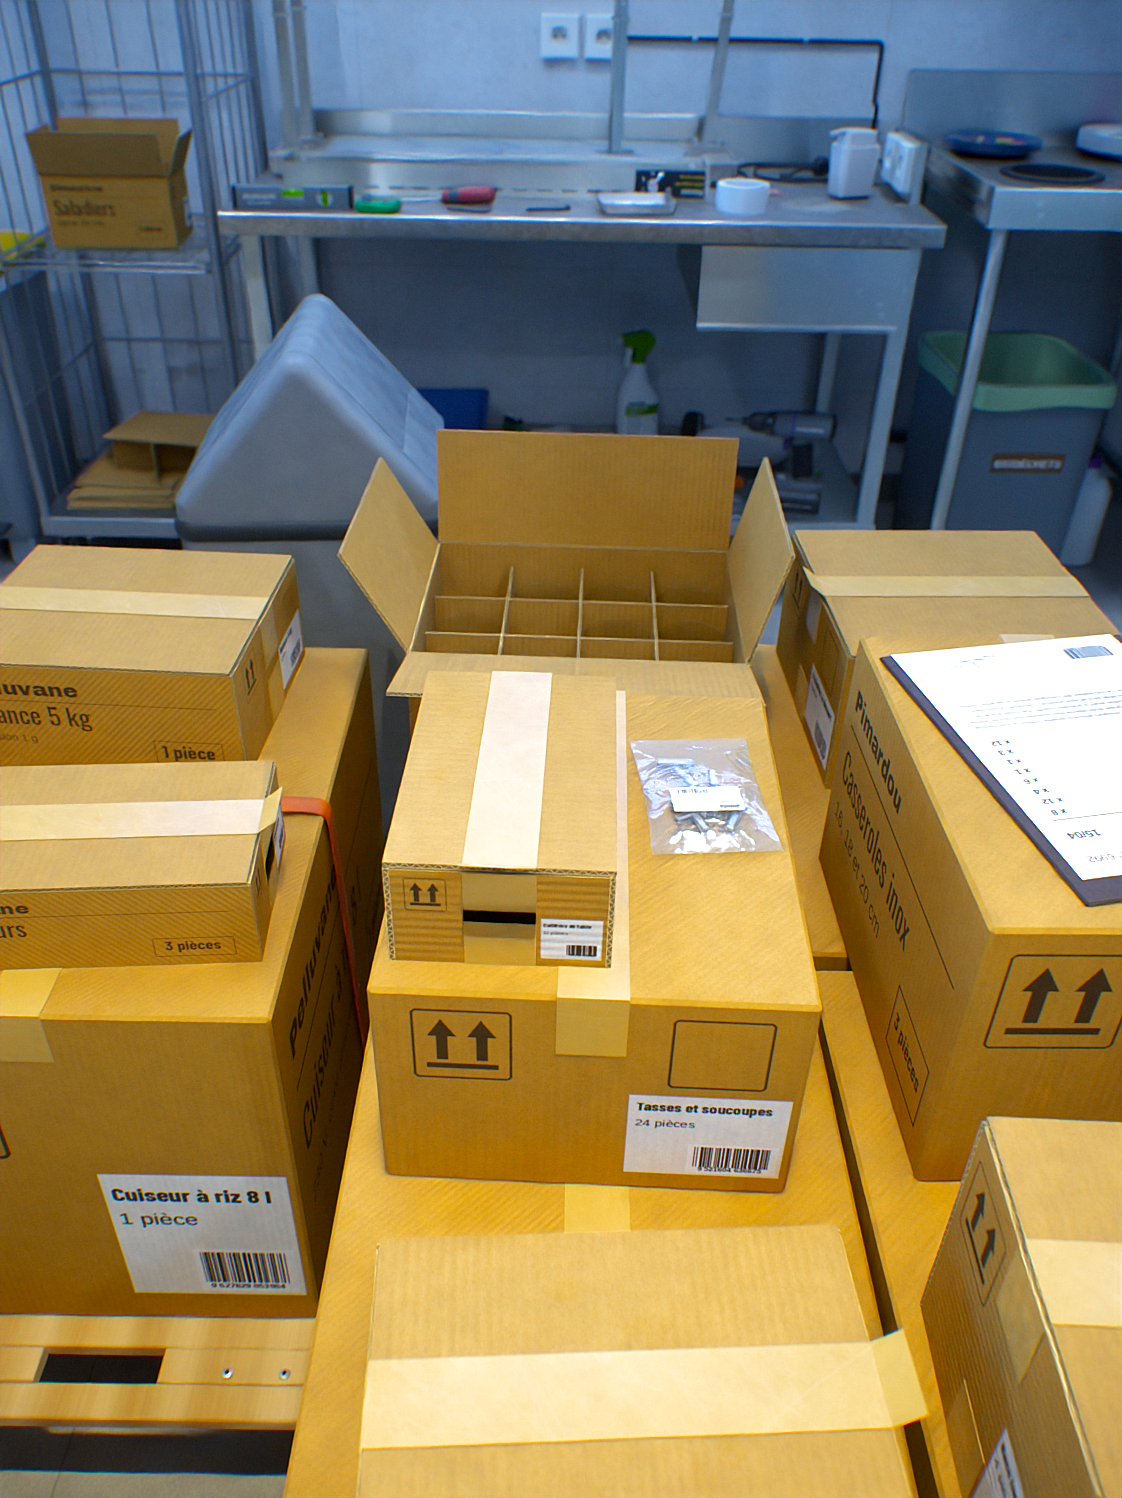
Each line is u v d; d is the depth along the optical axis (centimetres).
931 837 87.3
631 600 151.1
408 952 80.7
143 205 250.8
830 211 238.5
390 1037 81.5
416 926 79.3
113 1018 96.9
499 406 320.0
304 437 160.5
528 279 301.4
